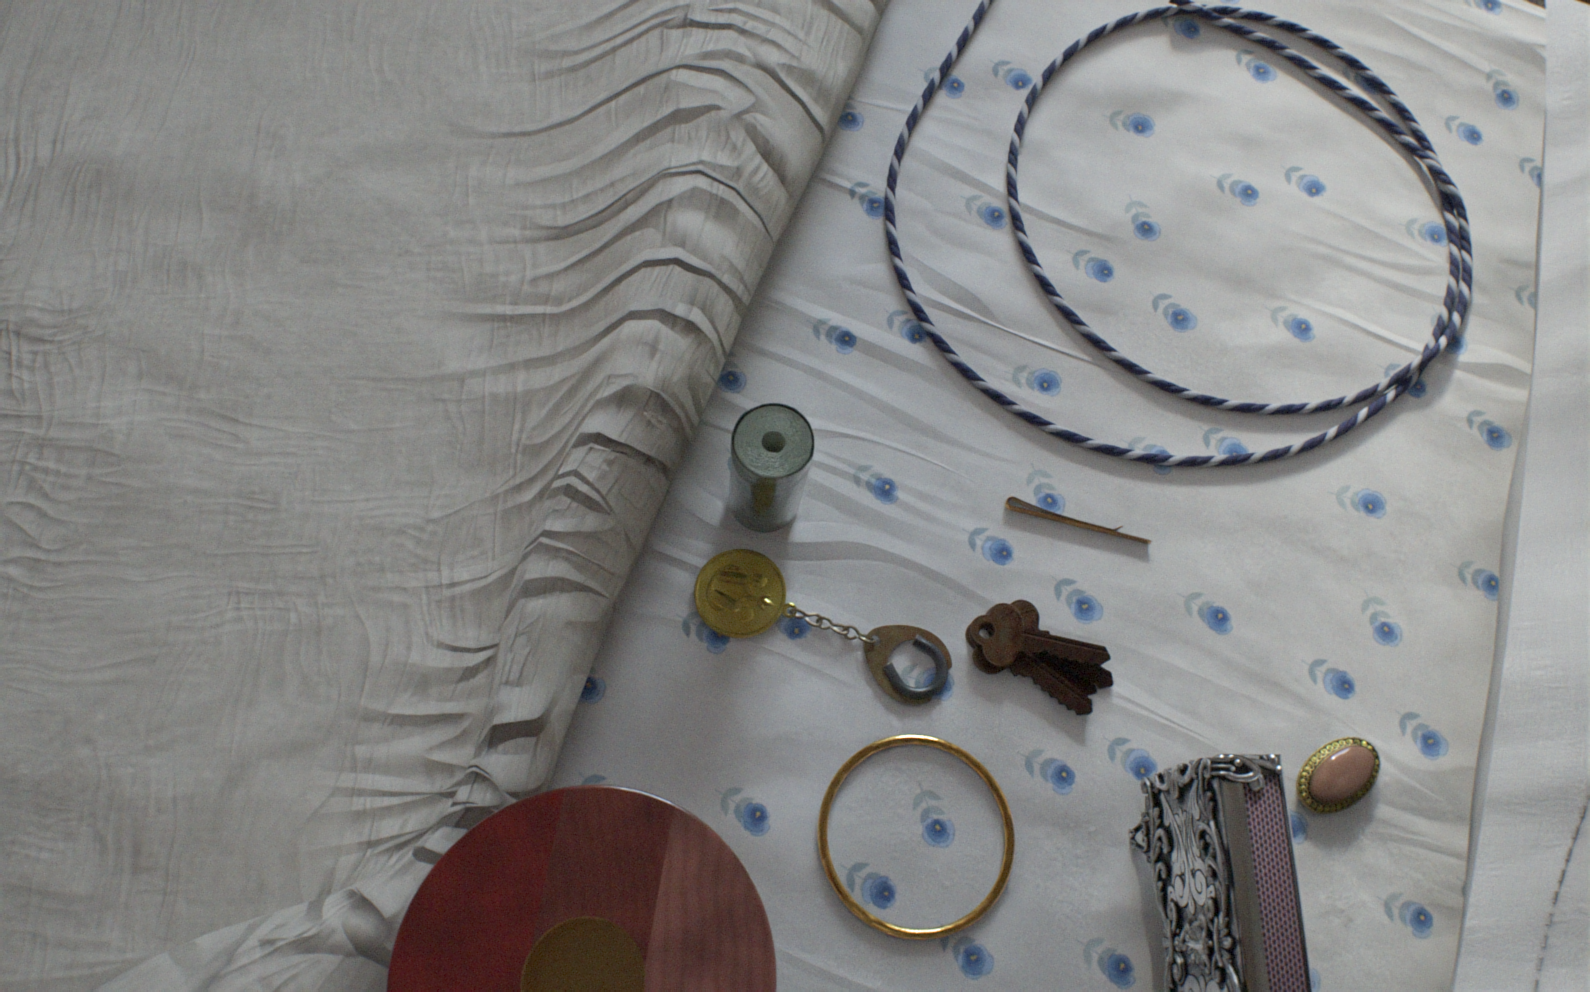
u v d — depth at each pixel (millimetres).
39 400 478
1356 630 505
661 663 480
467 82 538
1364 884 472
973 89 578
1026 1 597
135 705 443
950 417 523
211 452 476
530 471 467
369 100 532
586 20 542
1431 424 538
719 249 460
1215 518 516
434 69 539
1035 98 574
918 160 564
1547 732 410
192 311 495
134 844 428
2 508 463
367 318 498
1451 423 539
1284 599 507
